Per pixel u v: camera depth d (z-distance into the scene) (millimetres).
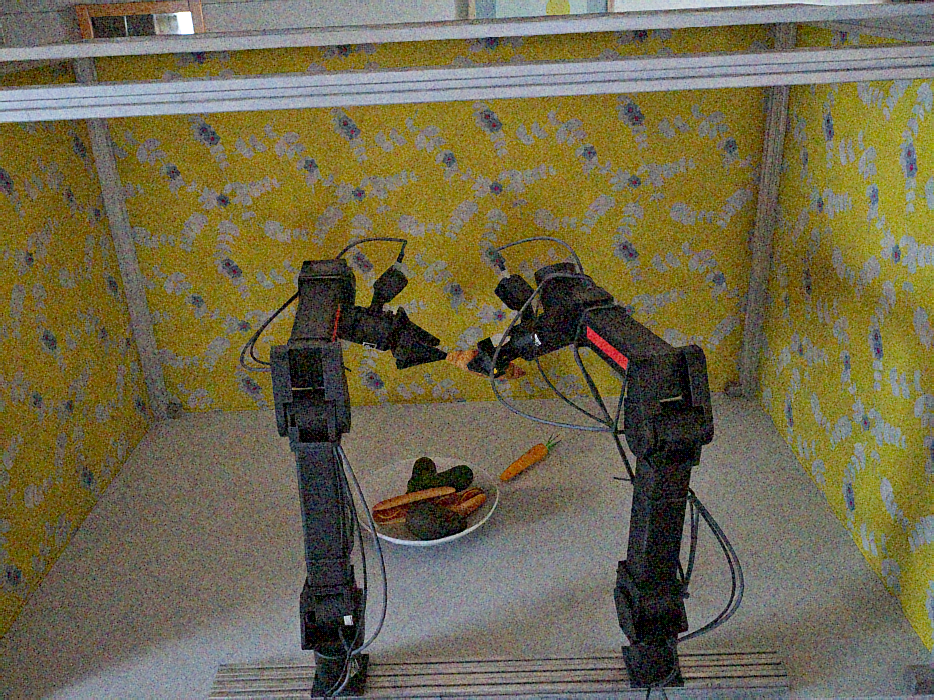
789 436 1619
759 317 1736
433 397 1854
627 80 753
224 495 1562
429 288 1745
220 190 1661
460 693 1086
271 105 763
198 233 1699
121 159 1636
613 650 1162
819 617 1201
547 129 1606
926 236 1098
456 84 761
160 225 1692
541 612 1237
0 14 3554
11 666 1188
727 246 1702
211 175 1648
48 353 1408
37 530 1351
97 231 1608
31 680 1162
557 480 1555
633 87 754
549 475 1572
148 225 1692
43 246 1405
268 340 1798
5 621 1252
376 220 1685
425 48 1546
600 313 1062
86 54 1089
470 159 1632
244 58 1556
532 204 1668
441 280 1738
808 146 1472
